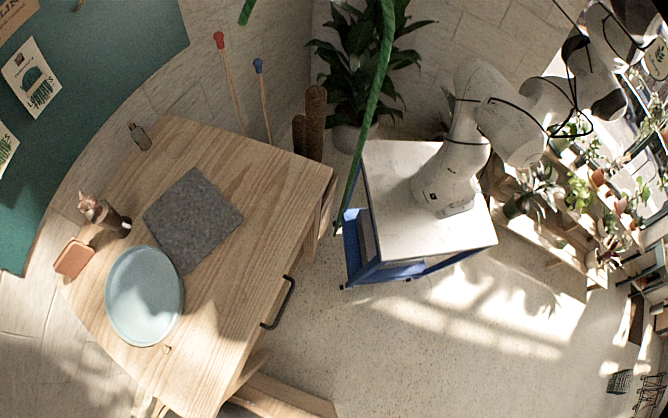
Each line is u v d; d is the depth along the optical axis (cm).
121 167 52.0
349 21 110.3
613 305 109.1
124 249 43.0
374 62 99.6
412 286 123.3
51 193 31.4
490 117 32.7
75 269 37.1
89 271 39.7
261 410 65.5
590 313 109.8
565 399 80.1
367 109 27.6
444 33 93.2
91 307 36.3
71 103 29.1
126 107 46.6
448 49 100.3
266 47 94.0
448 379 101.0
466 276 126.1
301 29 112.8
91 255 40.5
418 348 109.2
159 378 32.8
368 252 97.4
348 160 155.3
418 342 110.5
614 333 95.0
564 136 24.5
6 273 19.0
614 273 124.5
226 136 56.5
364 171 67.6
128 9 29.2
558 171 118.3
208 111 81.2
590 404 67.1
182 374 34.0
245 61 86.2
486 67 32.5
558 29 50.9
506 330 111.3
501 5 62.1
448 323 114.7
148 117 55.8
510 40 75.2
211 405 32.1
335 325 113.8
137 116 51.7
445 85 121.2
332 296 119.9
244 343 37.8
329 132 164.8
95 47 27.7
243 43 78.6
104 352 57.9
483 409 90.4
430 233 59.9
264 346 107.5
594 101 23.1
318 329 112.7
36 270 29.5
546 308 115.7
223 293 41.3
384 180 65.9
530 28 62.1
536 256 132.4
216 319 39.2
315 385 100.4
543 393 87.8
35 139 22.9
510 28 69.6
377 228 59.8
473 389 97.1
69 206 38.7
